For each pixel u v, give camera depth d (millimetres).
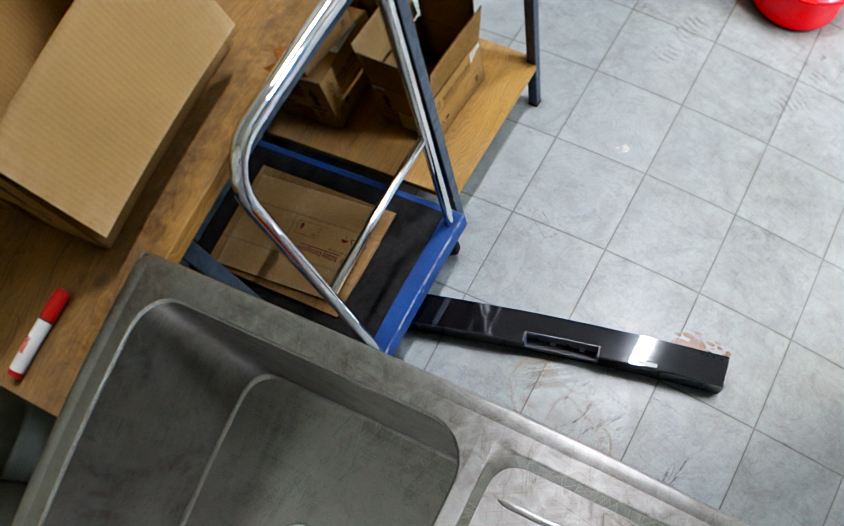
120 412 519
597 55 1380
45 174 442
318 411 695
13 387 557
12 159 415
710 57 1379
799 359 1341
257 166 1197
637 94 1374
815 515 1325
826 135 1368
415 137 1219
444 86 1102
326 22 544
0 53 506
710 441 1334
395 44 681
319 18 536
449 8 1056
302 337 483
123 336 485
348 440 693
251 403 696
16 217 566
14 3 494
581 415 1338
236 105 569
